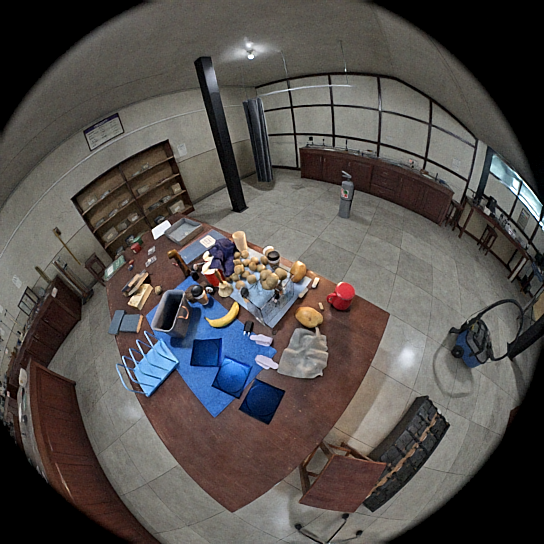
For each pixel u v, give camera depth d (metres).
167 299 0.729
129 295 0.974
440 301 1.197
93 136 1.292
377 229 2.177
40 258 1.306
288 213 2.778
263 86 2.820
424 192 1.939
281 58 1.228
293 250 2.142
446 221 1.916
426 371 0.842
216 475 0.300
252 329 0.699
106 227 2.439
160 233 1.440
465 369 0.594
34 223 0.990
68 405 0.719
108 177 2.012
